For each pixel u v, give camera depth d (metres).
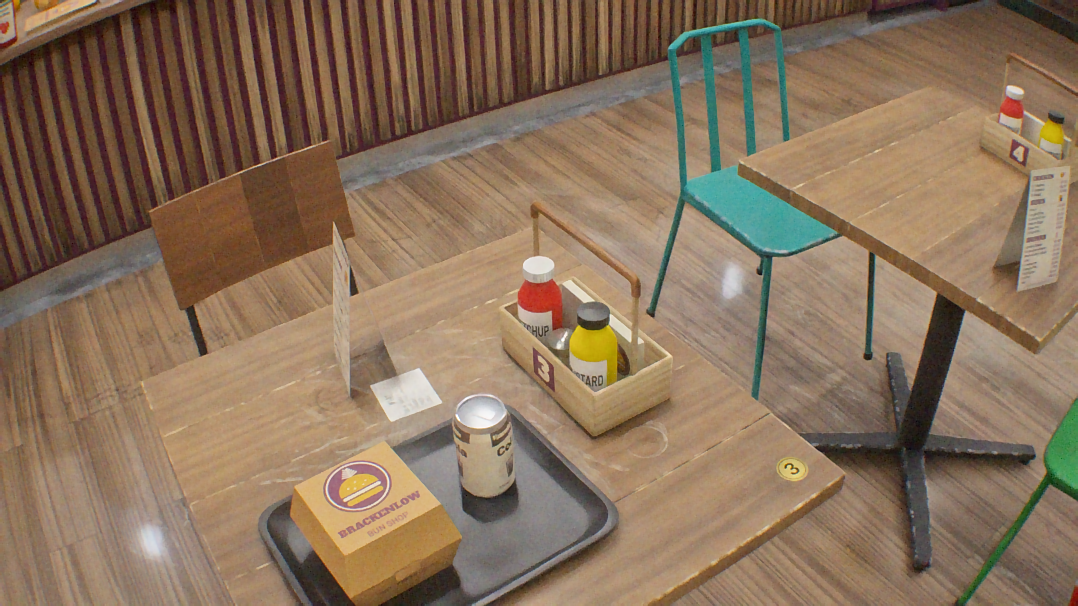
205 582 1.822
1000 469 2.015
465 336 1.310
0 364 2.430
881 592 1.763
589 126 3.563
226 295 2.706
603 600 0.936
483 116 3.481
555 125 3.577
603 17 3.531
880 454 2.056
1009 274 1.397
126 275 2.816
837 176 1.669
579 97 3.705
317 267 2.815
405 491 0.932
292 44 2.870
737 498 1.047
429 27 3.118
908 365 2.356
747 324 2.527
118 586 1.786
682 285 2.686
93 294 2.732
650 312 2.553
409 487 0.937
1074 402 1.556
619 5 3.546
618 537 1.007
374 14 2.971
